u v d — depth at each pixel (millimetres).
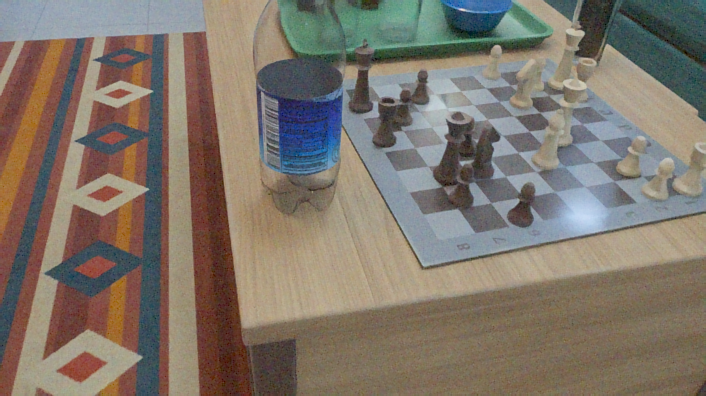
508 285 470
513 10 911
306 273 469
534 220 527
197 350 912
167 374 876
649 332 583
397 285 463
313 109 456
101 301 980
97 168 1268
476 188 561
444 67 771
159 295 996
